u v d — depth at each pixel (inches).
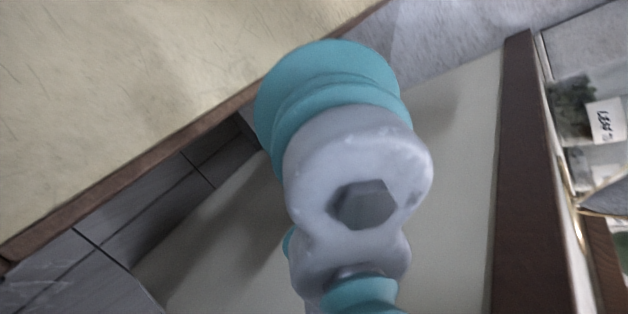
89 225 25.93
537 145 7.82
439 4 17.26
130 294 27.13
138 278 23.01
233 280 12.90
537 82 10.51
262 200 20.29
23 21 4.53
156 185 30.65
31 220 4.16
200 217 27.90
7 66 4.30
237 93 7.31
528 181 6.99
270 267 11.88
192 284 15.35
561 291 4.71
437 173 10.28
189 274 16.86
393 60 21.20
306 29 9.93
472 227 7.39
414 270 7.37
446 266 6.90
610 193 8.25
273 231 14.71
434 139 12.50
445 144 11.60
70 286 24.24
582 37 14.60
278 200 18.23
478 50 17.79
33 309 22.45
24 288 22.32
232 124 39.11
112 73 5.30
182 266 18.86
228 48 7.34
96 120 4.98
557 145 11.40
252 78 7.73
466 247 7.00
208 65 6.82
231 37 7.48
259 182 25.23
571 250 6.04
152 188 30.31
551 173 6.79
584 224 10.85
